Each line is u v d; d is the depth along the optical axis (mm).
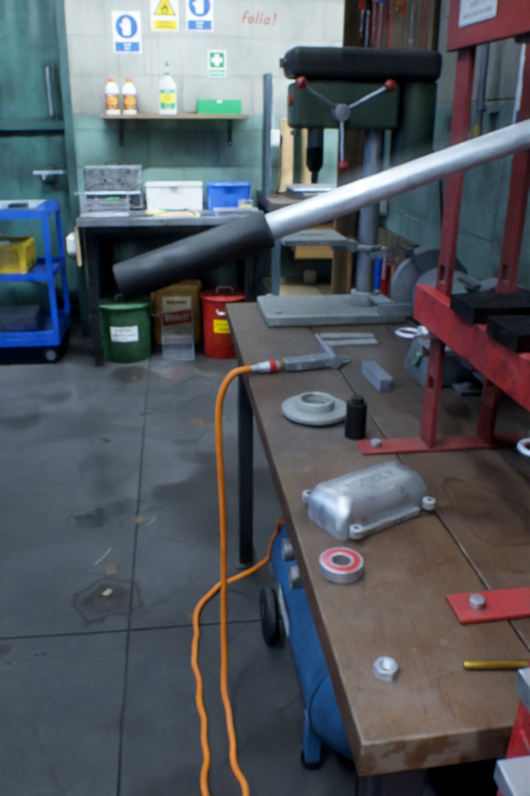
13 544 2111
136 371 3596
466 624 643
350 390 1210
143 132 3773
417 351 1269
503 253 919
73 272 4296
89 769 1366
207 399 3245
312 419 1051
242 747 1425
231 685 1589
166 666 1643
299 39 3696
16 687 1567
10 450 2718
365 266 1630
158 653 1684
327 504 785
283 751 1417
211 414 3079
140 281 430
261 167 3933
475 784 1340
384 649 612
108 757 1395
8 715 1489
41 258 3885
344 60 1407
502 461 959
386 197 437
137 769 1369
